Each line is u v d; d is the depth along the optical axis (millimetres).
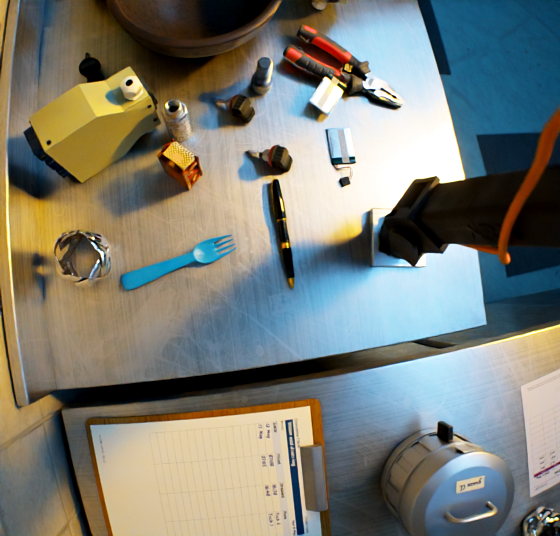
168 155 481
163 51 494
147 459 519
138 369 531
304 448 538
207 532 519
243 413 539
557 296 1202
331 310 565
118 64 556
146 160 551
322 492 530
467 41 1635
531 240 302
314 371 754
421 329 578
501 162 1599
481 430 579
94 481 512
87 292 530
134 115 472
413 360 574
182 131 523
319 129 581
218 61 572
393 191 587
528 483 583
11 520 354
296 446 542
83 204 538
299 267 564
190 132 551
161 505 515
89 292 531
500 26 1668
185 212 552
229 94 570
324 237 571
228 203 560
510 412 586
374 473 556
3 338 431
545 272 1594
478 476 445
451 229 386
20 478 398
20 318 444
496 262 1568
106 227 539
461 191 372
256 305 555
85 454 514
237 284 554
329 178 578
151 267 534
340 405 558
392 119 595
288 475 538
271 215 565
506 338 595
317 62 561
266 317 555
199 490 523
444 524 436
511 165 1604
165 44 471
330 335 563
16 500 376
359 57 597
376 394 564
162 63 563
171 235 548
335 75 567
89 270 533
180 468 523
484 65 1635
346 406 558
